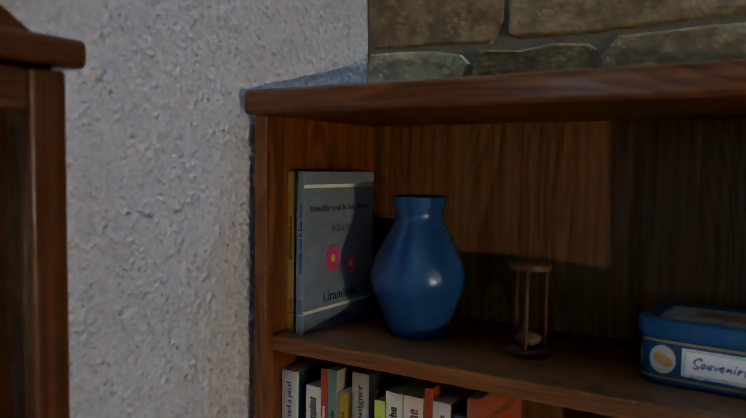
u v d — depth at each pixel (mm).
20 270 628
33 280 589
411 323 990
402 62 1225
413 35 1217
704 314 839
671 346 800
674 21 996
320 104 909
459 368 860
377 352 929
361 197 1137
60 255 608
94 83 794
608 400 761
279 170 1014
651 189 990
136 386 864
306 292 1022
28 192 585
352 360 939
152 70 863
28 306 593
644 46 1012
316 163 1090
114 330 832
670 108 797
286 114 972
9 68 562
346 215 1102
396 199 1008
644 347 823
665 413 730
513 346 931
